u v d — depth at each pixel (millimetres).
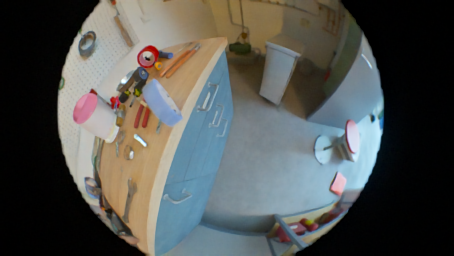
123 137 199
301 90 1138
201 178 434
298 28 881
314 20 572
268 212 525
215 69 401
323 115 697
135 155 169
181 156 259
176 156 237
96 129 135
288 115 1007
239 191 718
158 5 358
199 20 914
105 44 176
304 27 801
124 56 346
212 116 460
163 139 181
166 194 184
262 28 1177
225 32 1444
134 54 411
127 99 294
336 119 621
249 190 706
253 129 1014
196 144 344
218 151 685
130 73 383
